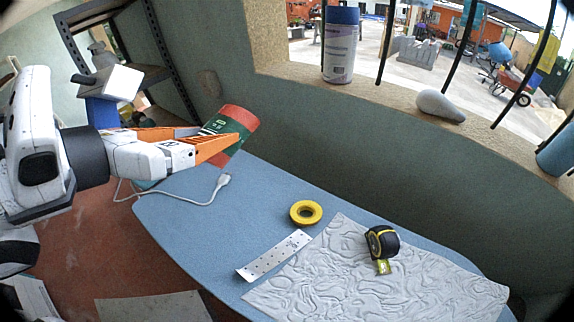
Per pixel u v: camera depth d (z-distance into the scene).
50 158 0.052
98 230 1.162
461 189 0.361
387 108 0.354
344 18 0.280
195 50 0.560
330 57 0.369
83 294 0.694
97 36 1.398
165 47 0.636
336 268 0.330
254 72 0.498
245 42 0.421
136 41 0.776
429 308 0.227
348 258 0.343
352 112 0.417
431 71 3.189
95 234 1.130
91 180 0.103
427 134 0.335
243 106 0.667
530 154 0.237
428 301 0.240
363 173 0.557
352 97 0.386
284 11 0.413
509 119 2.010
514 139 0.271
